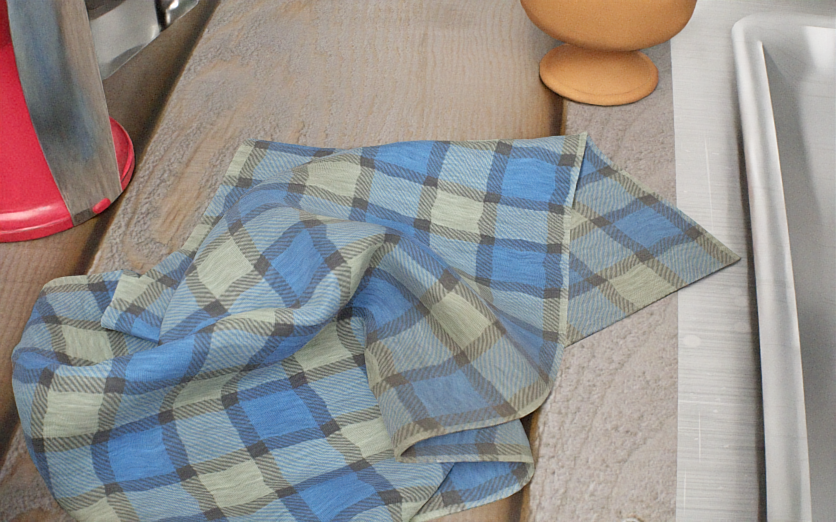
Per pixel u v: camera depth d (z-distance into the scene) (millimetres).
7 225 384
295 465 320
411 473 308
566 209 394
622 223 391
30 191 384
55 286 361
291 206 359
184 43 470
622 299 366
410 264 328
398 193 383
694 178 411
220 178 410
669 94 444
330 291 317
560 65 444
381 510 295
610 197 400
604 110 437
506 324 344
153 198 402
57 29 343
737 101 444
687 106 441
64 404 301
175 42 471
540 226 387
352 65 458
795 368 324
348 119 433
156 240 387
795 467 299
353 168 382
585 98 435
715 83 452
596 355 351
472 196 392
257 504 308
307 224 335
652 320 361
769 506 291
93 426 306
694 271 375
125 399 305
